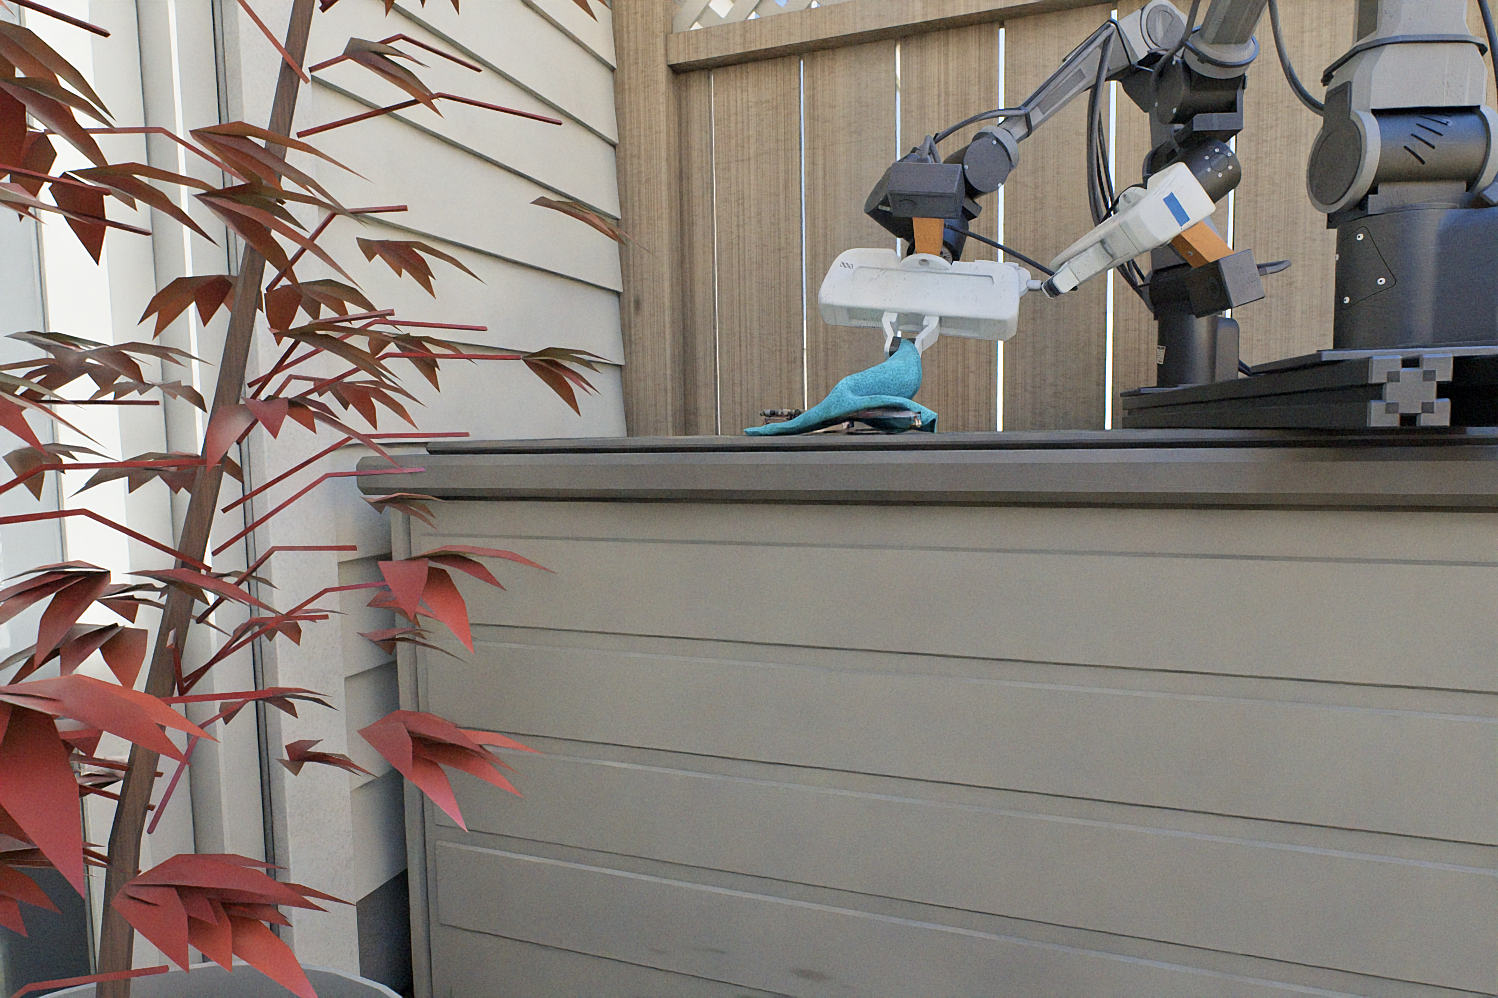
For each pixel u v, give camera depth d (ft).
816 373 4.472
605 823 2.589
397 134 3.104
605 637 2.550
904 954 2.315
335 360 2.843
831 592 2.302
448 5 3.324
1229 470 1.891
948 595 2.201
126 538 2.280
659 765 2.524
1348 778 1.941
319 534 2.724
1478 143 1.742
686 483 2.318
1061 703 2.131
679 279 4.646
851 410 2.630
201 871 0.906
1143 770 2.081
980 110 4.109
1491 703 1.851
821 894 2.390
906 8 4.060
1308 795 1.970
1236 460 1.888
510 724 2.673
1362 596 1.904
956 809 2.238
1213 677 2.024
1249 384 2.228
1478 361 1.641
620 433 4.632
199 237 2.428
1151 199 2.365
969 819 2.229
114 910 1.135
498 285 3.657
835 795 2.343
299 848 2.664
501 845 2.733
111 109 2.317
